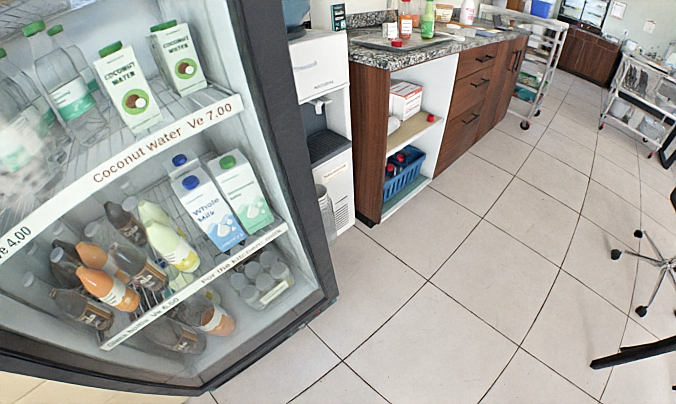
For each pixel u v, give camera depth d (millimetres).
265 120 327
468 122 1216
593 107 2397
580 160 1653
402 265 1175
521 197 1419
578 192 1415
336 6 723
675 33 1745
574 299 938
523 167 1610
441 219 1347
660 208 1230
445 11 1116
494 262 1141
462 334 923
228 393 786
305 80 644
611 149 1764
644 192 1361
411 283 1108
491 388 746
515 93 1925
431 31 797
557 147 1774
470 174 1580
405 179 1301
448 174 1589
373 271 1164
